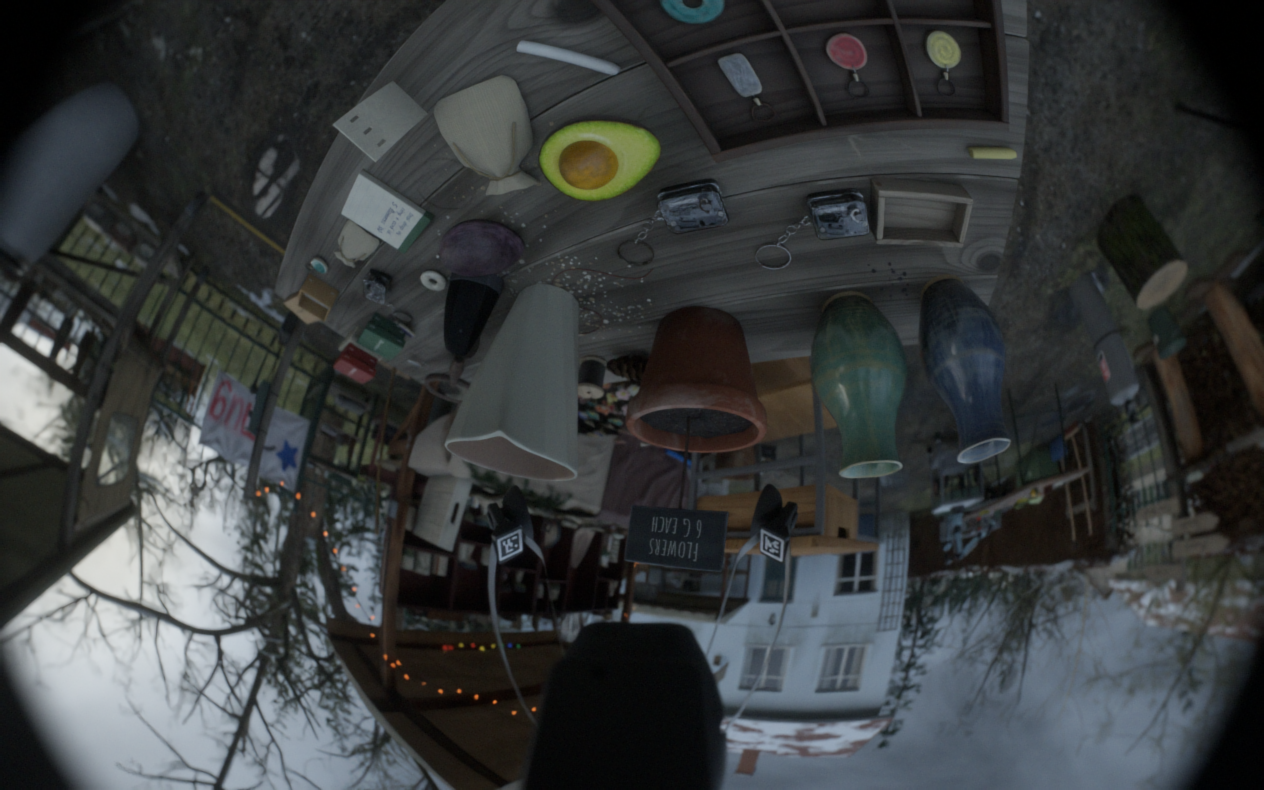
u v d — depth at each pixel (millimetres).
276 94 376
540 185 272
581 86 180
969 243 210
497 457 418
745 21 111
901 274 286
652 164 213
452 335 386
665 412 410
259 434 932
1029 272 729
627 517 2332
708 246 322
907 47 80
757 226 288
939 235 211
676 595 8671
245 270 1255
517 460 426
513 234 312
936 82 92
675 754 51
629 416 388
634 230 316
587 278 388
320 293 384
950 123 105
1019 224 586
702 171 244
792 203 254
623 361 516
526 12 115
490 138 209
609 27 132
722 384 352
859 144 178
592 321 463
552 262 367
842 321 309
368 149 149
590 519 2343
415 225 300
